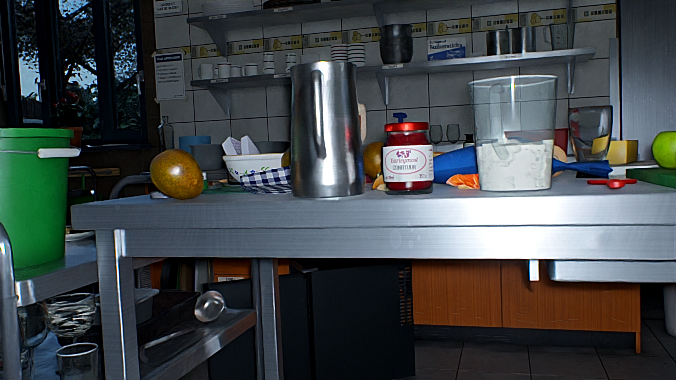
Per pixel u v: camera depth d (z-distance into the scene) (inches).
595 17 124.34
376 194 35.07
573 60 119.41
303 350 92.36
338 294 93.98
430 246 33.07
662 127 130.61
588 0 124.46
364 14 135.51
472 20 130.99
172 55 151.09
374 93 138.01
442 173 39.31
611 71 124.19
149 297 61.28
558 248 31.27
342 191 34.15
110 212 36.53
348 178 34.23
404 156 33.15
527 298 110.10
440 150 133.65
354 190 34.59
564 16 125.93
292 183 35.27
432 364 105.26
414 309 115.96
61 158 44.25
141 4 152.49
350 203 32.41
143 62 153.70
